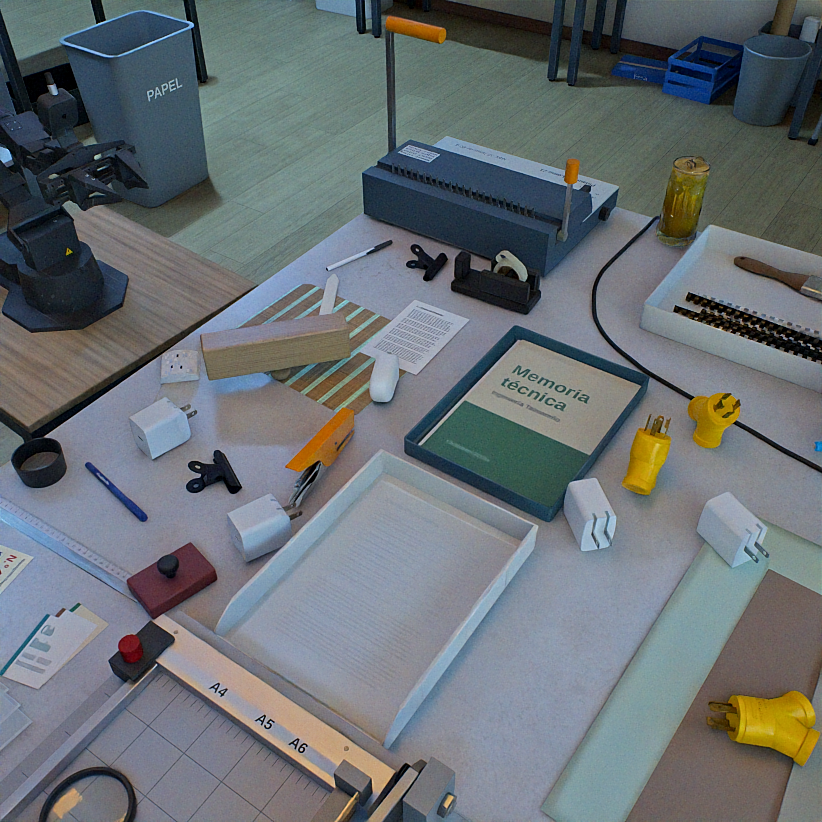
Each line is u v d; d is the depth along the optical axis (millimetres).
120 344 1452
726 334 1354
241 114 4176
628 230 1670
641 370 1359
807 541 1112
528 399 1298
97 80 3200
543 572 1078
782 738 880
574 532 1109
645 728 927
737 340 1349
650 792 876
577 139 3960
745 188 3614
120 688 883
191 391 1332
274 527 1074
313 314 1475
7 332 1478
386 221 1684
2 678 977
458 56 4699
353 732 863
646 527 1130
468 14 5118
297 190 3629
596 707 946
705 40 4418
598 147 3900
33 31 4994
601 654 994
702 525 1101
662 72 4439
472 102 4263
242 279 1592
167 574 1032
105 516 1150
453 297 1511
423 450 1200
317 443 1164
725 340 1361
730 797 872
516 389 1315
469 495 1117
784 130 4007
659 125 4058
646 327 1433
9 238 1447
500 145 3921
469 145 1824
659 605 1042
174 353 1375
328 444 1184
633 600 1047
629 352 1396
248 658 925
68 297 1483
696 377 1350
